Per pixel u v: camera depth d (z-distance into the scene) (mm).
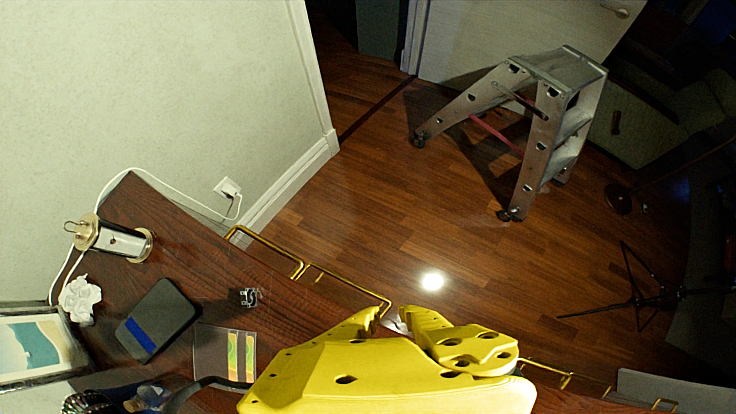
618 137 1081
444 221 1188
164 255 286
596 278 1049
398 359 53
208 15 346
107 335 238
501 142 1357
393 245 1152
